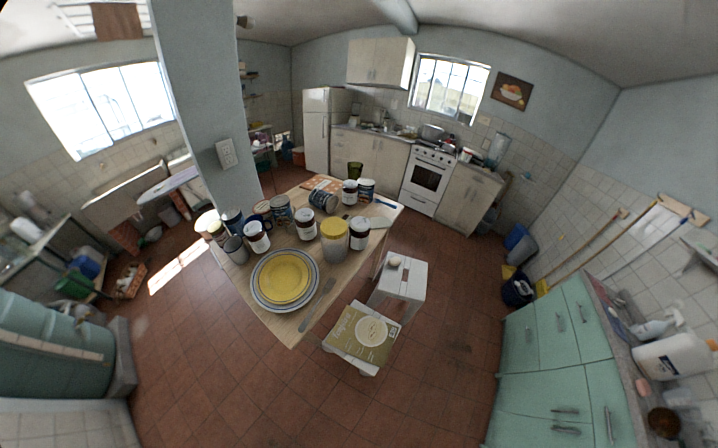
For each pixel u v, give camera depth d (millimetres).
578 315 352
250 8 548
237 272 439
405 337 961
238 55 1181
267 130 2221
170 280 869
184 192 1337
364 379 734
